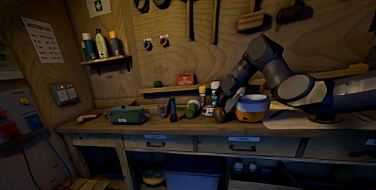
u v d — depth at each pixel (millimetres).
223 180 1392
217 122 912
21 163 1014
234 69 673
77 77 1435
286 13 903
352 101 372
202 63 1189
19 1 1004
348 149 724
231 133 808
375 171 1207
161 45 1217
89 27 1336
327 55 982
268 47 544
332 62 990
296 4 925
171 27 1143
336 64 990
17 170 995
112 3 1203
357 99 365
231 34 1059
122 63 1392
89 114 1360
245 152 869
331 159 766
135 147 1097
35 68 1082
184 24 1112
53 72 1208
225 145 886
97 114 1347
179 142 969
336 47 958
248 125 823
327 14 913
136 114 1000
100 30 1198
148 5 1127
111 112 1069
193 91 1317
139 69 1357
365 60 707
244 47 1070
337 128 685
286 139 775
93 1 1236
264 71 566
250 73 645
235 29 1042
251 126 808
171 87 1253
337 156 748
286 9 900
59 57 1253
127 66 1387
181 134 900
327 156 759
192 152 970
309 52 996
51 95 1195
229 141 868
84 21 1327
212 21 1033
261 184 1060
